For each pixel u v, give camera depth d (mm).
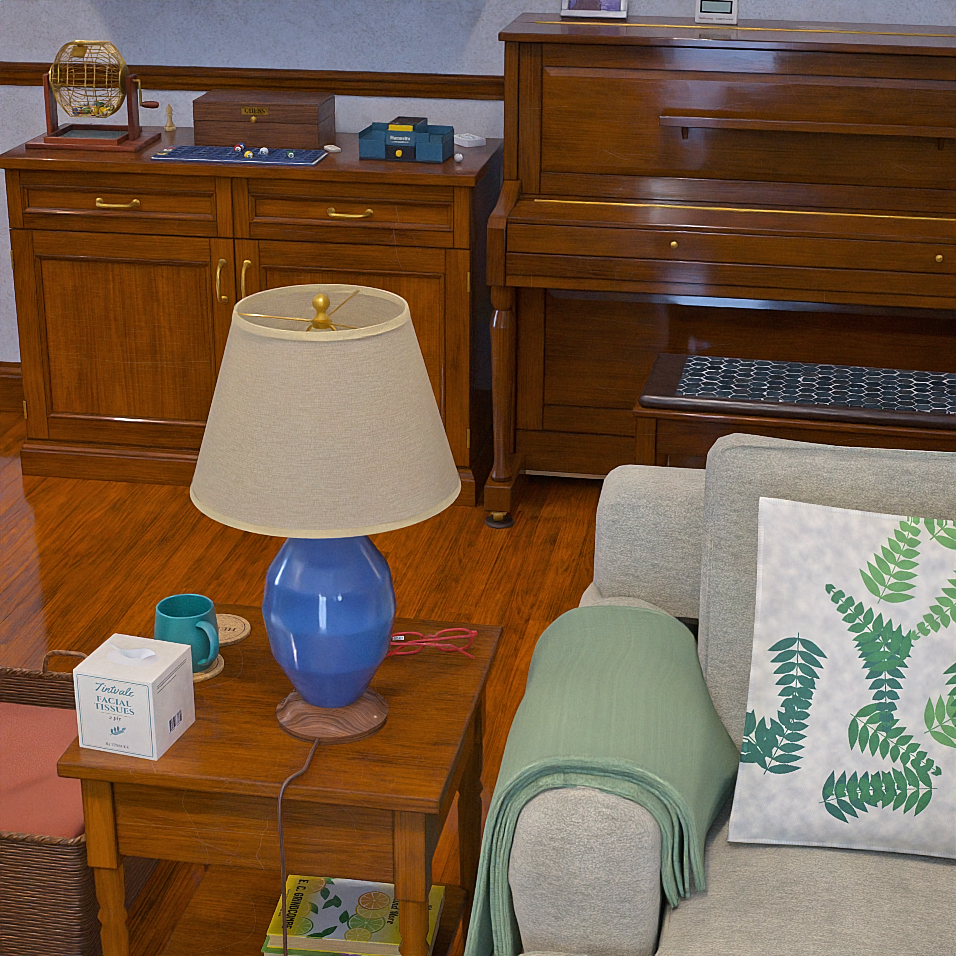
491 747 3589
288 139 4717
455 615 4140
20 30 5001
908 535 2318
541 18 4613
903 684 2283
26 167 4610
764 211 4380
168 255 4651
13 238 4707
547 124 4460
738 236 4234
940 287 4192
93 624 4087
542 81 4428
